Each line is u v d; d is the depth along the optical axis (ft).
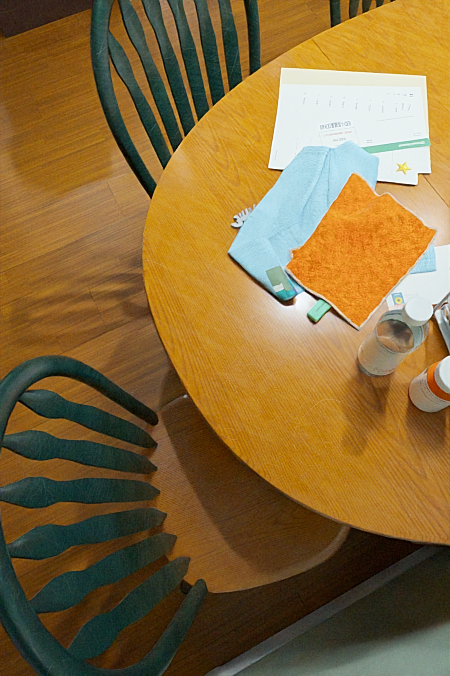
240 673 3.870
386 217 2.773
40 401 2.124
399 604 3.475
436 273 2.718
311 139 3.088
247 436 2.441
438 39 3.407
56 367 2.274
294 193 2.925
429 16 3.492
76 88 6.642
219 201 2.956
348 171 2.974
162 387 5.093
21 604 1.567
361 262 2.759
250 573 3.107
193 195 2.976
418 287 2.700
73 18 7.143
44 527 1.883
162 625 4.307
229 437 2.441
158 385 5.101
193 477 3.339
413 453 2.393
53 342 5.303
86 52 6.886
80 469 4.809
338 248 2.761
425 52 3.365
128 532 2.524
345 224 2.750
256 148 3.096
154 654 2.104
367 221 2.753
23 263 5.670
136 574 4.459
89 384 2.648
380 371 2.406
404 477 2.353
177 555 3.153
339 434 2.434
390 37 3.424
